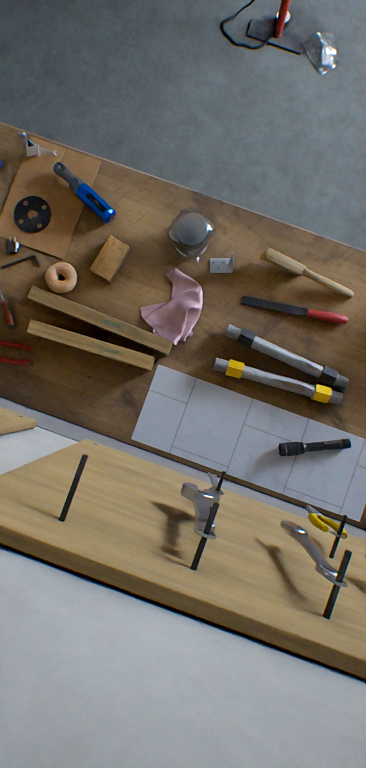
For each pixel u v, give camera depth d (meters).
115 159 2.197
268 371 1.268
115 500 0.604
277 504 1.159
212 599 0.404
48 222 1.282
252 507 0.899
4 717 0.227
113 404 1.265
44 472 0.613
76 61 2.219
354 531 1.168
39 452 0.805
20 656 0.274
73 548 0.405
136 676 0.294
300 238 1.285
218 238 1.286
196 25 2.227
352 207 2.185
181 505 0.707
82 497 0.564
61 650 0.293
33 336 1.274
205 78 2.215
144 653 0.322
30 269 1.282
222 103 2.209
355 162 2.195
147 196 1.291
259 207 2.185
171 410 1.263
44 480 0.577
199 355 1.271
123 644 0.324
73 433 1.116
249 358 1.270
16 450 0.760
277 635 0.397
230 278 1.280
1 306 1.277
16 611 0.317
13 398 1.266
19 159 1.297
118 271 1.282
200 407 1.263
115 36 2.225
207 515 0.523
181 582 0.416
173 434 1.260
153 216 1.289
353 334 1.273
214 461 1.257
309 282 1.280
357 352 1.271
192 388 1.266
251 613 0.404
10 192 1.289
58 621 0.323
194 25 2.227
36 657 0.278
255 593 0.454
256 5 2.231
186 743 0.253
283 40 2.211
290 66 2.217
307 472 1.255
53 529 0.431
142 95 2.211
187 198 1.291
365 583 0.638
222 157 2.197
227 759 0.252
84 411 1.264
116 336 1.273
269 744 0.276
